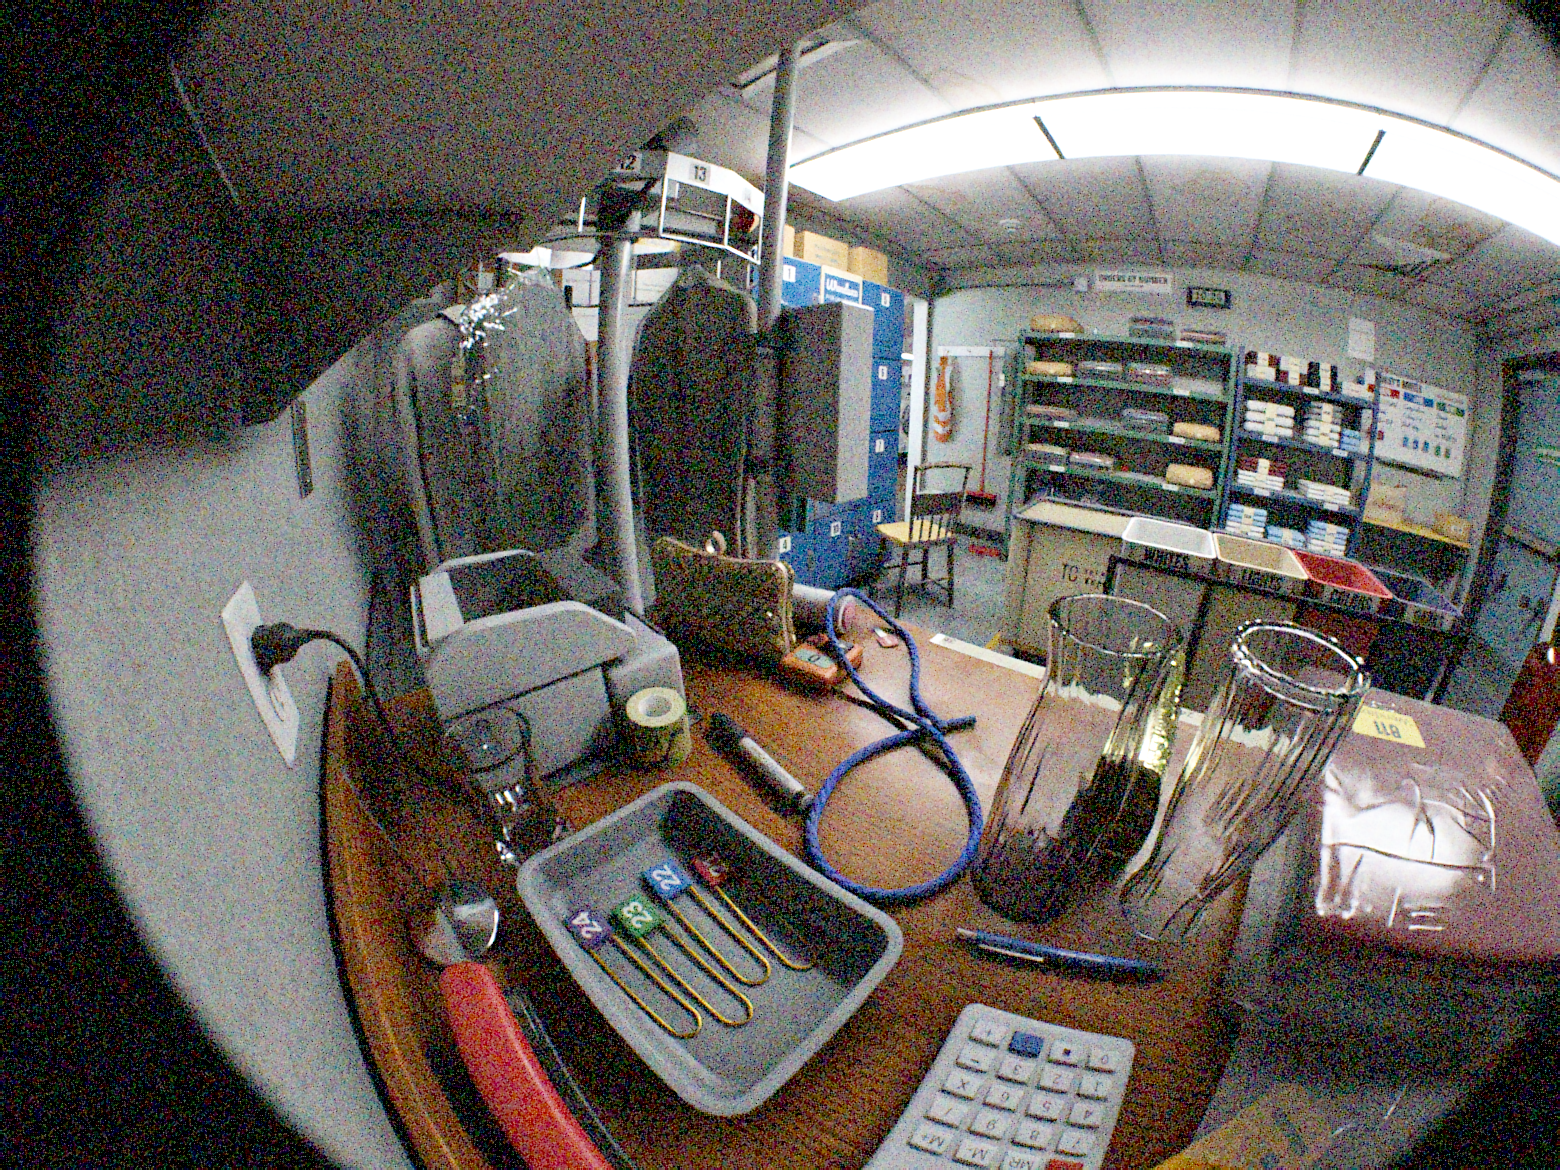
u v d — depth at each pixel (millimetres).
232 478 125
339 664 275
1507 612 963
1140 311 2896
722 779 340
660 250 1957
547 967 151
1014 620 2007
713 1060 123
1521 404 879
